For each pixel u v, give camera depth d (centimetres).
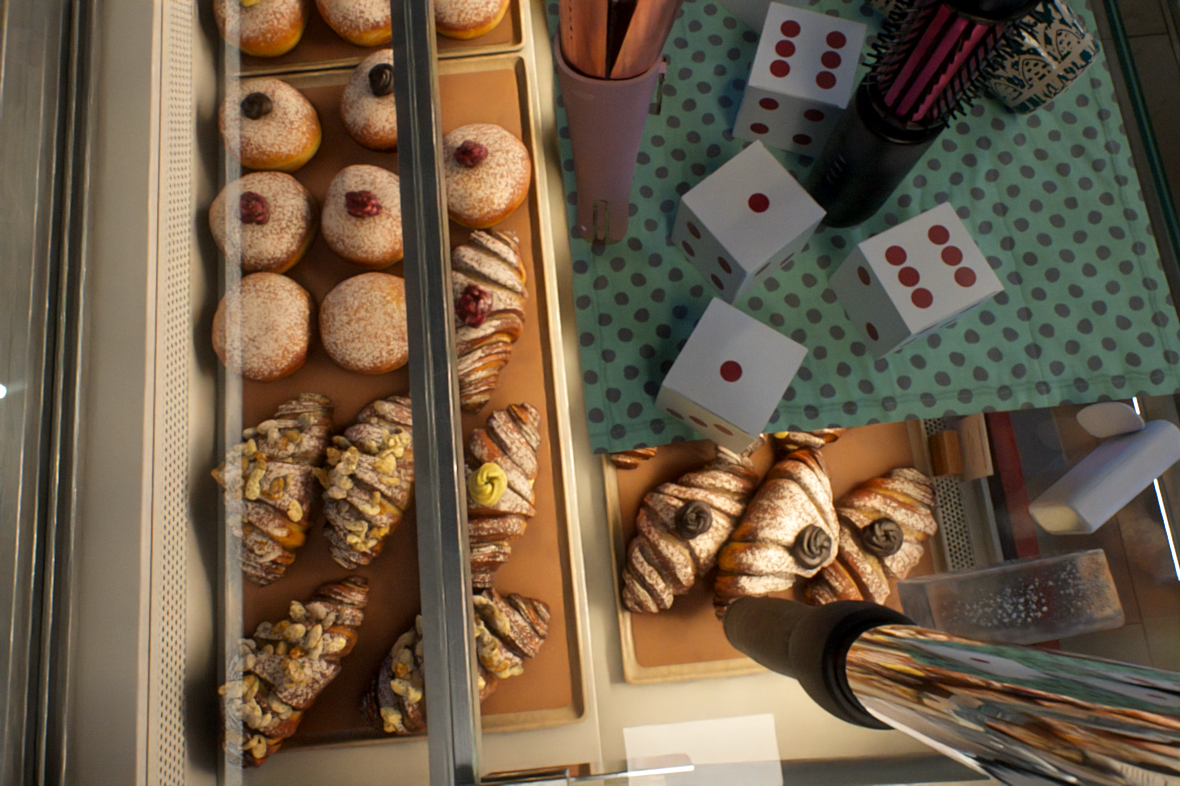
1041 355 43.0
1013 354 43.1
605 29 26.6
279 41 73.3
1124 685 11.1
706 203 39.7
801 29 41.8
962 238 39.1
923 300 38.5
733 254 39.1
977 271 38.7
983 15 27.3
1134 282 43.9
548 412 68.7
